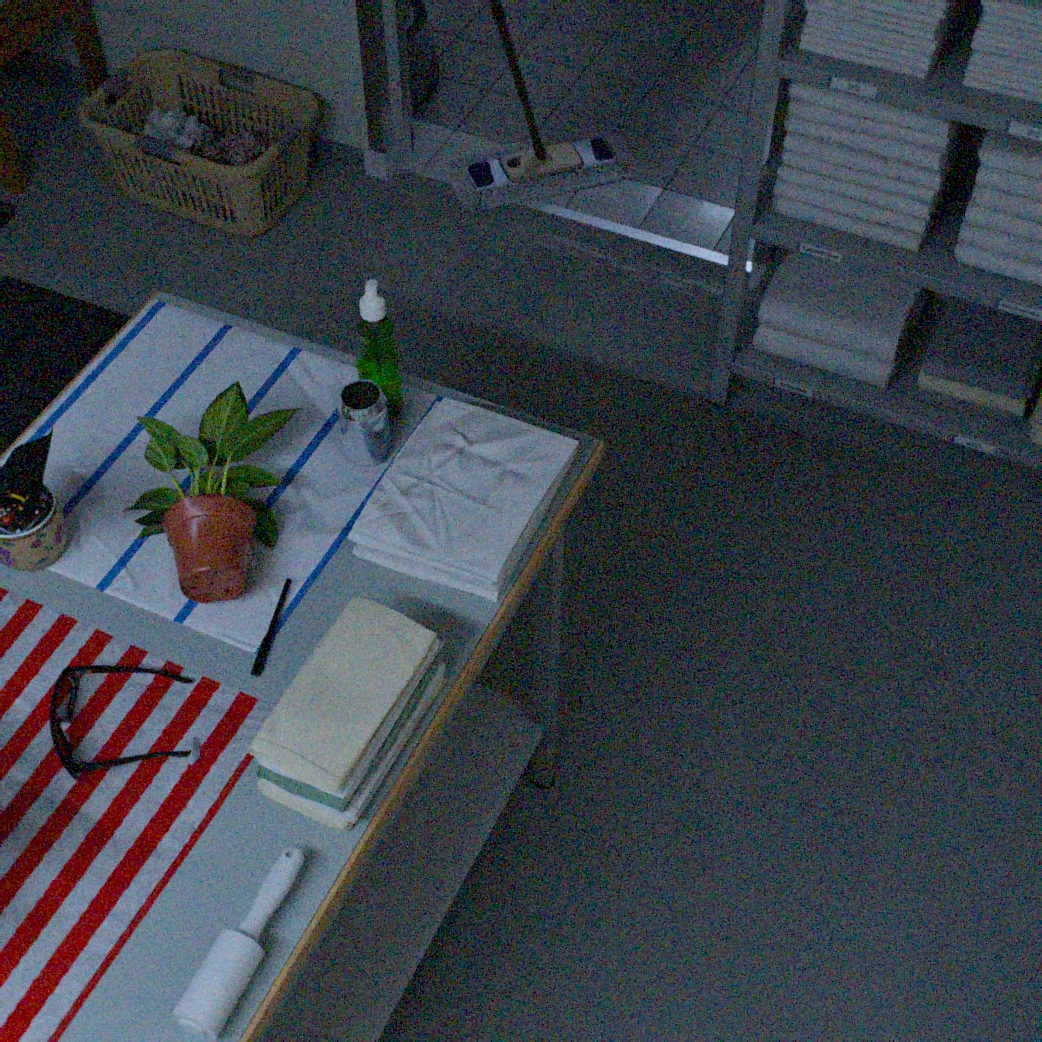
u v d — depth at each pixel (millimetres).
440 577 1914
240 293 3628
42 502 1922
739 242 3011
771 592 3034
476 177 3883
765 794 2736
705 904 2598
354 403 2038
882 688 2884
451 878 2395
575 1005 2484
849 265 2937
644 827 2695
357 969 2298
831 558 3090
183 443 1930
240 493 1945
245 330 2232
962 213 2994
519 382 3426
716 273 3666
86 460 2064
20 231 3784
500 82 4192
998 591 3033
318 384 2156
